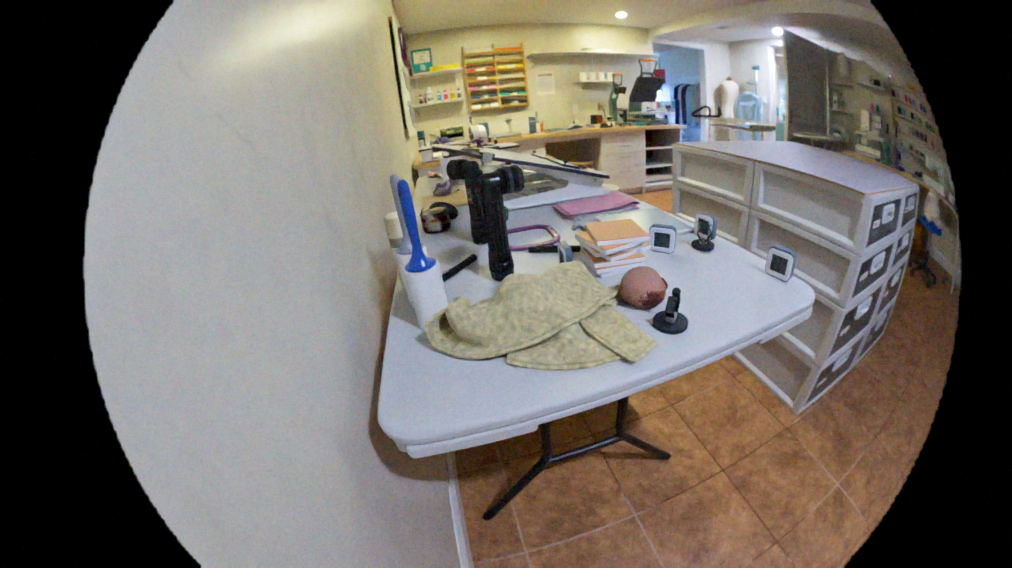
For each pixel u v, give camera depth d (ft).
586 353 1.383
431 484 2.214
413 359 1.490
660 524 2.499
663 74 17.953
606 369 1.315
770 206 3.332
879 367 3.211
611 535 2.500
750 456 2.898
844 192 2.267
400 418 1.172
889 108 5.833
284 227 1.013
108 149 0.185
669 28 10.631
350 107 2.157
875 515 1.212
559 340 1.431
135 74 0.197
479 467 3.377
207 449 0.408
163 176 0.411
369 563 0.847
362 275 1.926
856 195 2.130
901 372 2.864
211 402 0.478
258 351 0.722
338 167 1.753
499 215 1.908
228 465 0.453
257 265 0.802
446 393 1.283
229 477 0.438
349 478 1.015
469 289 2.044
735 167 3.742
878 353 3.454
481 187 1.845
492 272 2.062
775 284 1.679
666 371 1.288
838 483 2.095
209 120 0.575
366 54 2.923
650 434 3.494
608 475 3.113
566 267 1.858
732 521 2.300
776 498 2.333
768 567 1.673
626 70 12.416
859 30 4.056
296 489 0.671
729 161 3.769
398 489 1.488
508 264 2.037
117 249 0.264
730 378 4.009
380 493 1.241
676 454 3.182
